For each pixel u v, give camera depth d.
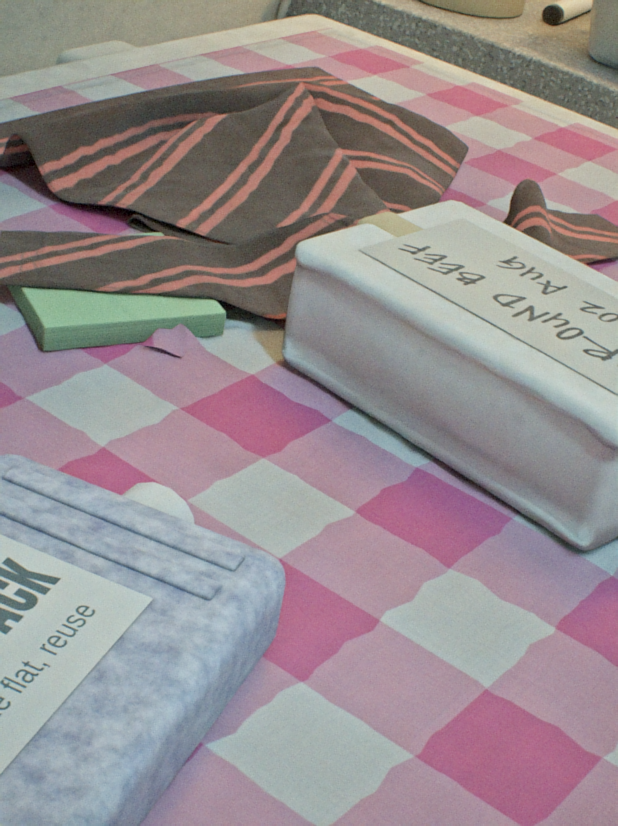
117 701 0.334
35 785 0.307
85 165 0.676
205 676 0.353
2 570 0.368
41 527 0.386
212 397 0.529
